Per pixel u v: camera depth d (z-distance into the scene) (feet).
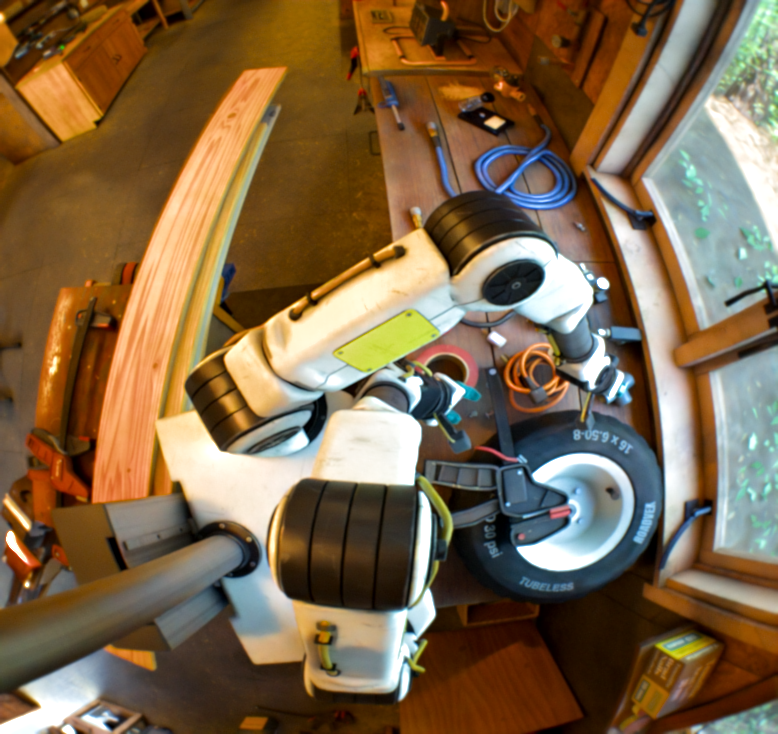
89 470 2.688
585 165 2.906
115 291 3.039
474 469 2.055
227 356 1.282
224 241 2.940
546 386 2.576
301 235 6.299
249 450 1.324
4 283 6.520
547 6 2.288
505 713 2.705
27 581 3.685
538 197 3.043
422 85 3.491
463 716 2.788
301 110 7.072
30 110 5.742
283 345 1.173
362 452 0.940
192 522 1.646
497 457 2.184
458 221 1.009
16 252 6.699
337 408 1.759
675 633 1.481
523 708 2.727
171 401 2.607
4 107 5.175
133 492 2.402
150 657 2.062
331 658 0.847
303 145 6.796
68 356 2.923
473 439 2.660
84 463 2.702
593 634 2.963
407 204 3.099
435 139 3.192
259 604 1.552
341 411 1.089
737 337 1.783
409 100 3.426
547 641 4.140
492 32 3.679
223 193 2.927
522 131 3.288
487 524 2.068
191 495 1.686
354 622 0.756
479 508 2.007
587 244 2.971
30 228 6.832
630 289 2.672
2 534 5.203
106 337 2.944
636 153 2.532
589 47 2.067
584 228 2.964
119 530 1.154
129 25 6.515
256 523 1.650
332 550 0.677
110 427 2.514
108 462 2.455
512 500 1.984
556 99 3.090
